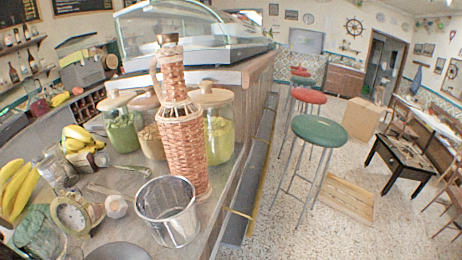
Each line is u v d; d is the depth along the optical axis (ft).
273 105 10.180
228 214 4.310
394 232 3.745
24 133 3.262
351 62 10.741
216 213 1.221
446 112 4.907
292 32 11.320
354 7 7.225
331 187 5.143
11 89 3.156
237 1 10.309
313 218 4.394
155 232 0.898
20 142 3.256
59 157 1.254
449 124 4.809
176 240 0.946
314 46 11.497
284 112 9.454
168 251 0.996
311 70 12.796
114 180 1.473
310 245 3.867
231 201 4.408
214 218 1.196
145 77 1.624
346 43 9.799
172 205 1.186
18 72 3.193
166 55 0.641
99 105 1.388
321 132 2.645
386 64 11.130
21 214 1.227
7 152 2.925
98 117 2.654
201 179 1.139
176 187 1.067
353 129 7.372
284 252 3.816
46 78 4.364
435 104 5.763
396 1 4.479
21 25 2.350
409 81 8.215
